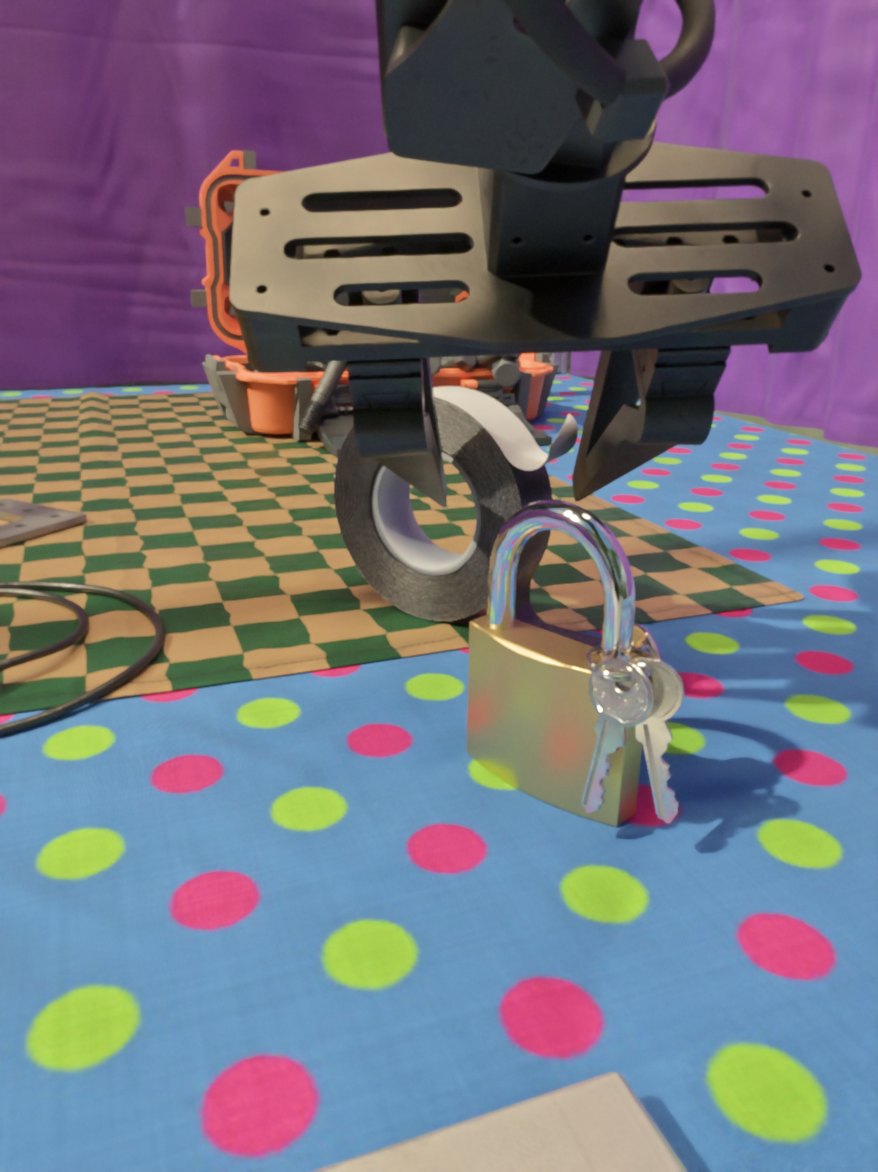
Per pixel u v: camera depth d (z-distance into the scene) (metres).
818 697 0.291
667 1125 0.147
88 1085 0.153
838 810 0.232
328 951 0.183
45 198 0.836
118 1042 0.161
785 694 0.292
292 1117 0.148
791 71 0.707
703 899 0.199
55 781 0.239
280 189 0.229
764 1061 0.159
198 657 0.310
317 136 0.906
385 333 0.212
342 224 0.224
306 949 0.183
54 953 0.181
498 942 0.186
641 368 0.253
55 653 0.304
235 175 0.711
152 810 0.227
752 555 0.427
